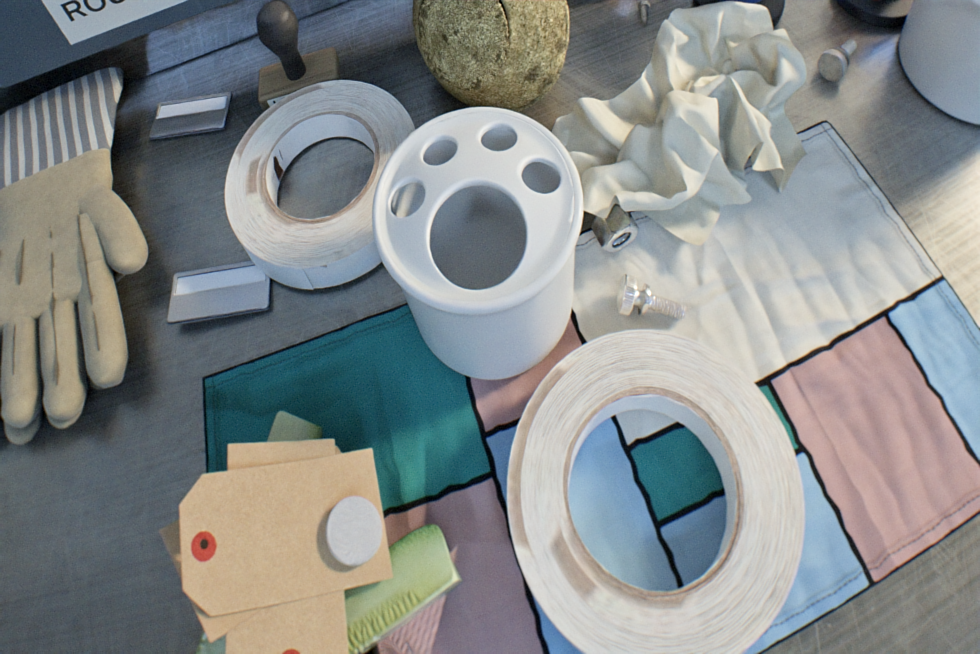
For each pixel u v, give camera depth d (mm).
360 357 350
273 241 381
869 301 306
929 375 274
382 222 306
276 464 269
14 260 401
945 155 347
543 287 268
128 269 388
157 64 542
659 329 326
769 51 389
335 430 326
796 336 305
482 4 384
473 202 381
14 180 451
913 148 356
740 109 356
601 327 334
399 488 300
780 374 296
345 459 279
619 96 425
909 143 359
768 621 213
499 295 267
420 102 466
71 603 285
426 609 257
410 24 523
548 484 269
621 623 227
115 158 490
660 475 280
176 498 316
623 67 448
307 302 380
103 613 281
